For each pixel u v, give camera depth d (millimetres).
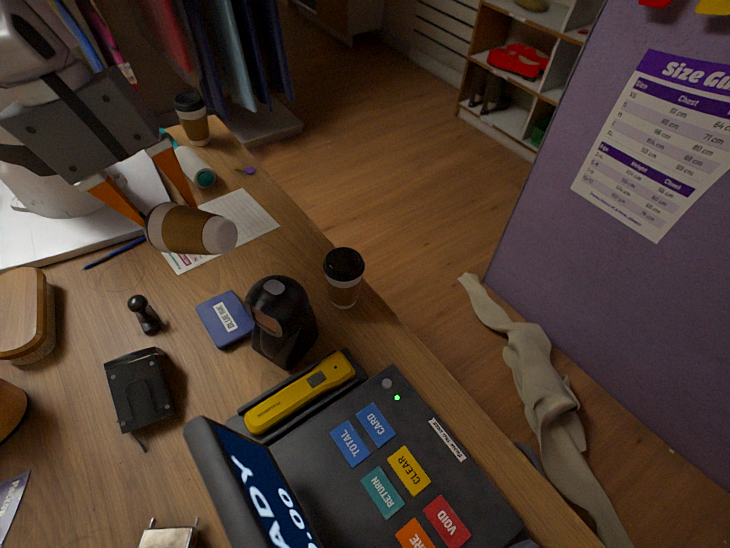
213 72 1982
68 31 409
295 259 775
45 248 738
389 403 551
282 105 2722
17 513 511
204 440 322
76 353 633
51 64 399
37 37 369
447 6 2914
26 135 417
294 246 796
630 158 1168
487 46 2609
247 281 736
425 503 479
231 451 335
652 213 1184
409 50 3376
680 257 1177
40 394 592
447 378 635
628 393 1530
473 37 2488
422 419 540
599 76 1144
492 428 590
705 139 1027
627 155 1171
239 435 385
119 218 794
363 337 673
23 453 547
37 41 367
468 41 2896
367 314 703
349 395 556
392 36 3490
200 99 917
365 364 643
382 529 460
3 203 803
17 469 537
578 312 1555
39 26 379
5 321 616
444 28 3015
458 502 481
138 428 567
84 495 517
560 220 1444
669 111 1054
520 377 1584
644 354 1404
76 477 529
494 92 2583
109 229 775
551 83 2309
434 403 609
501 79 2518
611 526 1311
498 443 578
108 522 501
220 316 667
